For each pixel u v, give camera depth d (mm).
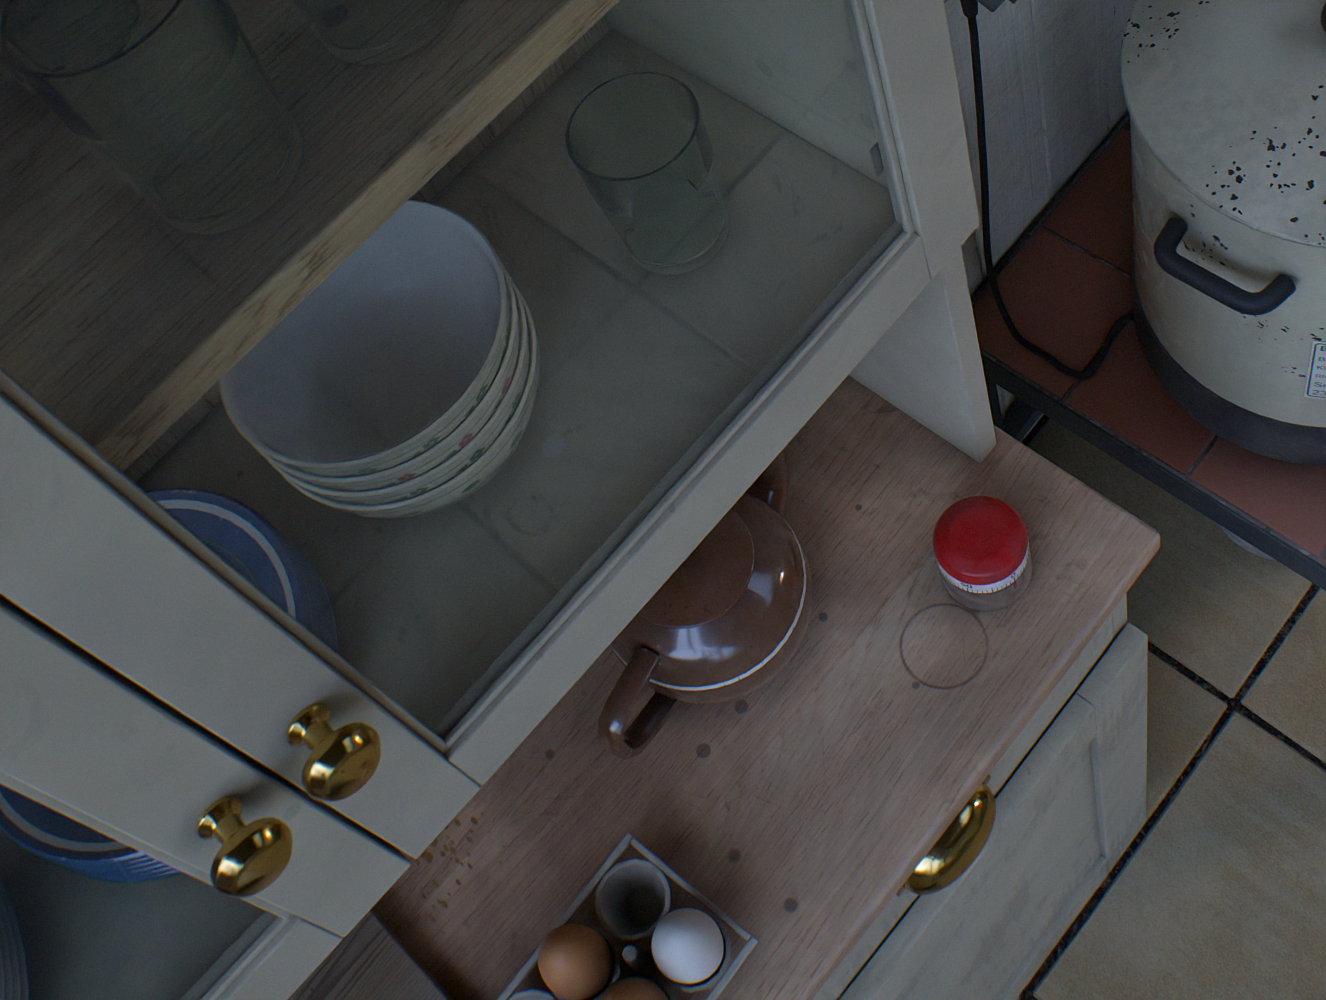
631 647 965
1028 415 1878
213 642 529
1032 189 1662
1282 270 1205
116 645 493
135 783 529
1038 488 1070
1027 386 1573
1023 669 994
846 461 1115
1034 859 1279
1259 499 1443
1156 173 1267
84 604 475
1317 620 1787
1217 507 1455
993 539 990
